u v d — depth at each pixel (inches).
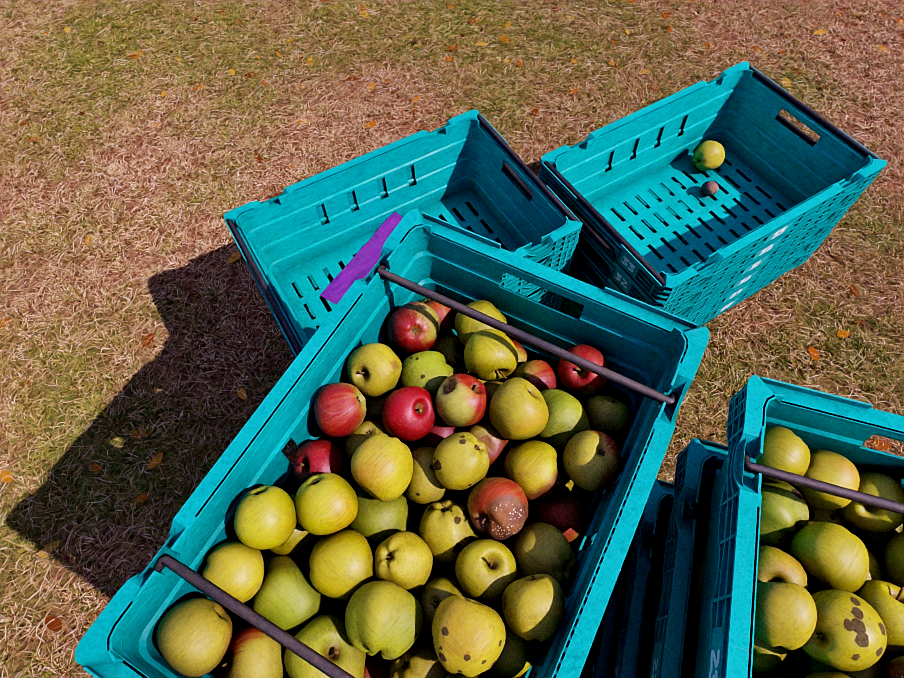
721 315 62.23
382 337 31.50
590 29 87.72
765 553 23.92
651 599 38.82
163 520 52.94
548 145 76.11
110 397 58.92
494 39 87.41
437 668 23.06
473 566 23.74
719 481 29.90
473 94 80.76
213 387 59.67
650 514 37.37
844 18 87.67
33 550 51.71
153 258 68.06
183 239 68.90
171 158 76.16
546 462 26.02
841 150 50.26
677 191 56.98
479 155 53.71
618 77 81.80
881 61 82.86
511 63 83.94
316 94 81.59
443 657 21.43
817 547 23.64
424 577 24.32
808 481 23.60
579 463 25.73
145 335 62.51
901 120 76.80
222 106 80.53
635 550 37.33
